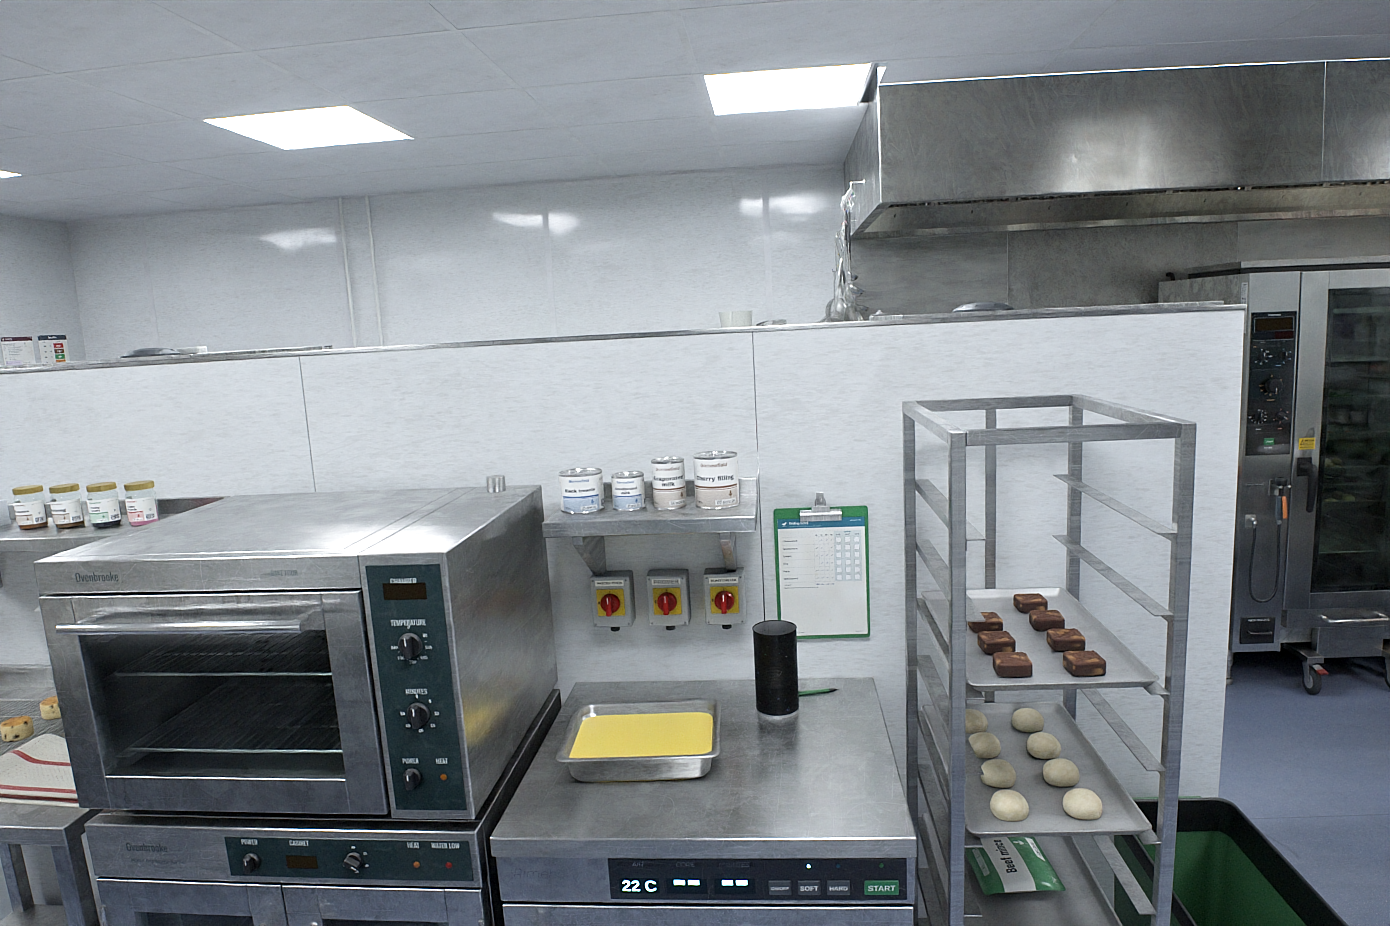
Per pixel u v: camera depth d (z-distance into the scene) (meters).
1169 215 4.449
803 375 2.062
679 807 1.619
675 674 2.211
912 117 3.080
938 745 1.843
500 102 3.051
